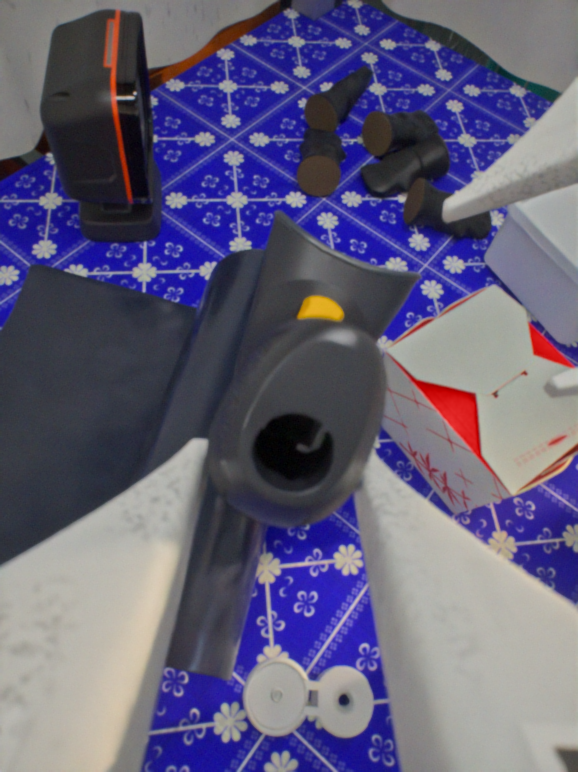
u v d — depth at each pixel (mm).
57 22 459
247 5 610
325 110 515
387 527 85
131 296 428
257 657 321
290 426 115
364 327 202
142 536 77
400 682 67
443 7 635
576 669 58
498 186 177
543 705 53
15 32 439
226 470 85
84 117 343
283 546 352
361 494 102
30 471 358
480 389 304
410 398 327
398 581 73
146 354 407
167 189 489
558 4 549
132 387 393
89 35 358
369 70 533
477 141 559
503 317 334
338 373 79
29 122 481
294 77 580
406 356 315
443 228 482
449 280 470
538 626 64
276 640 327
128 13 371
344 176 518
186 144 518
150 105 447
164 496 89
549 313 437
